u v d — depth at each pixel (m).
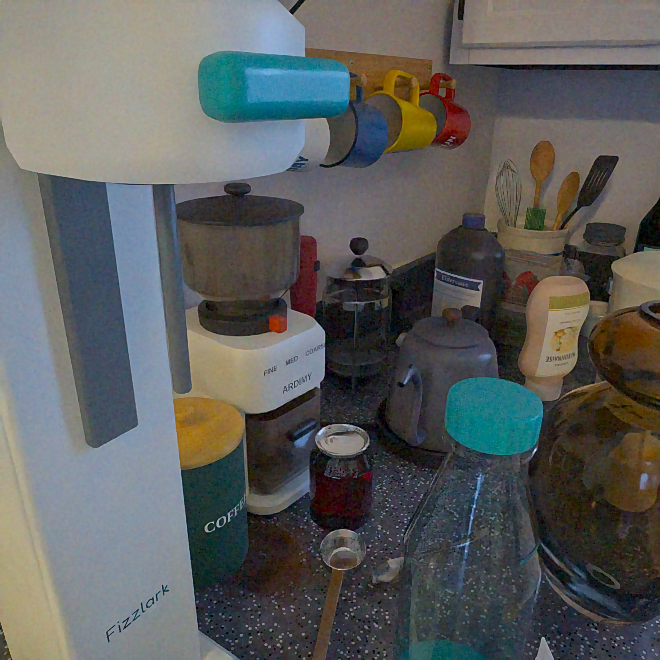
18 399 0.253
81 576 0.307
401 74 0.821
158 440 0.332
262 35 0.166
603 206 1.224
